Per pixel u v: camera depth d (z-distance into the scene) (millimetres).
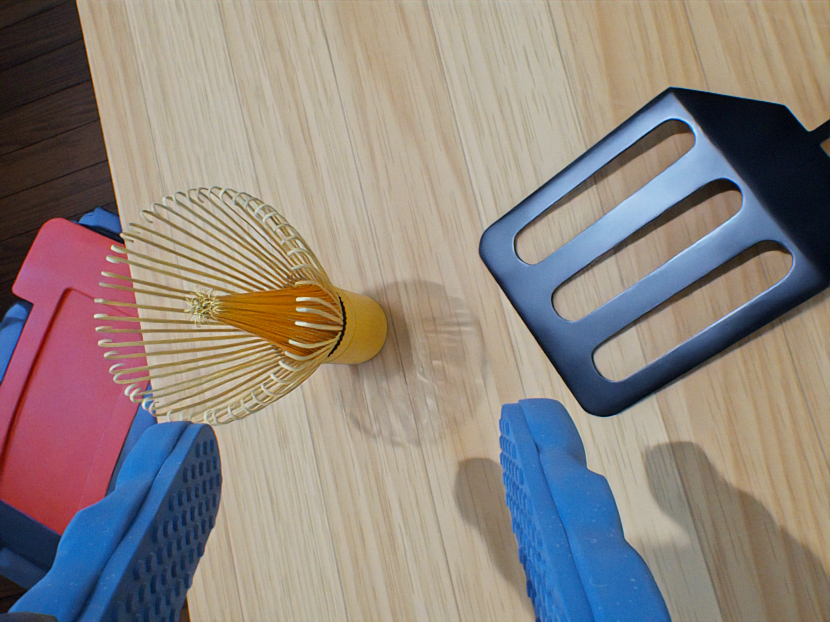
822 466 242
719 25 261
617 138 257
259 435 301
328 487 290
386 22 298
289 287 252
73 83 1418
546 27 279
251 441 301
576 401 265
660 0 268
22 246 1424
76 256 771
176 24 327
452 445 277
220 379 308
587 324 262
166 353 215
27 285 780
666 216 261
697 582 250
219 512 303
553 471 122
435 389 281
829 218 235
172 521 126
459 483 275
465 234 282
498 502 270
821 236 234
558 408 145
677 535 252
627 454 259
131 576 108
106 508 120
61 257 775
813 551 241
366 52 300
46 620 56
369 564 283
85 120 1404
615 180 267
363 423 288
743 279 253
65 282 769
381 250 291
